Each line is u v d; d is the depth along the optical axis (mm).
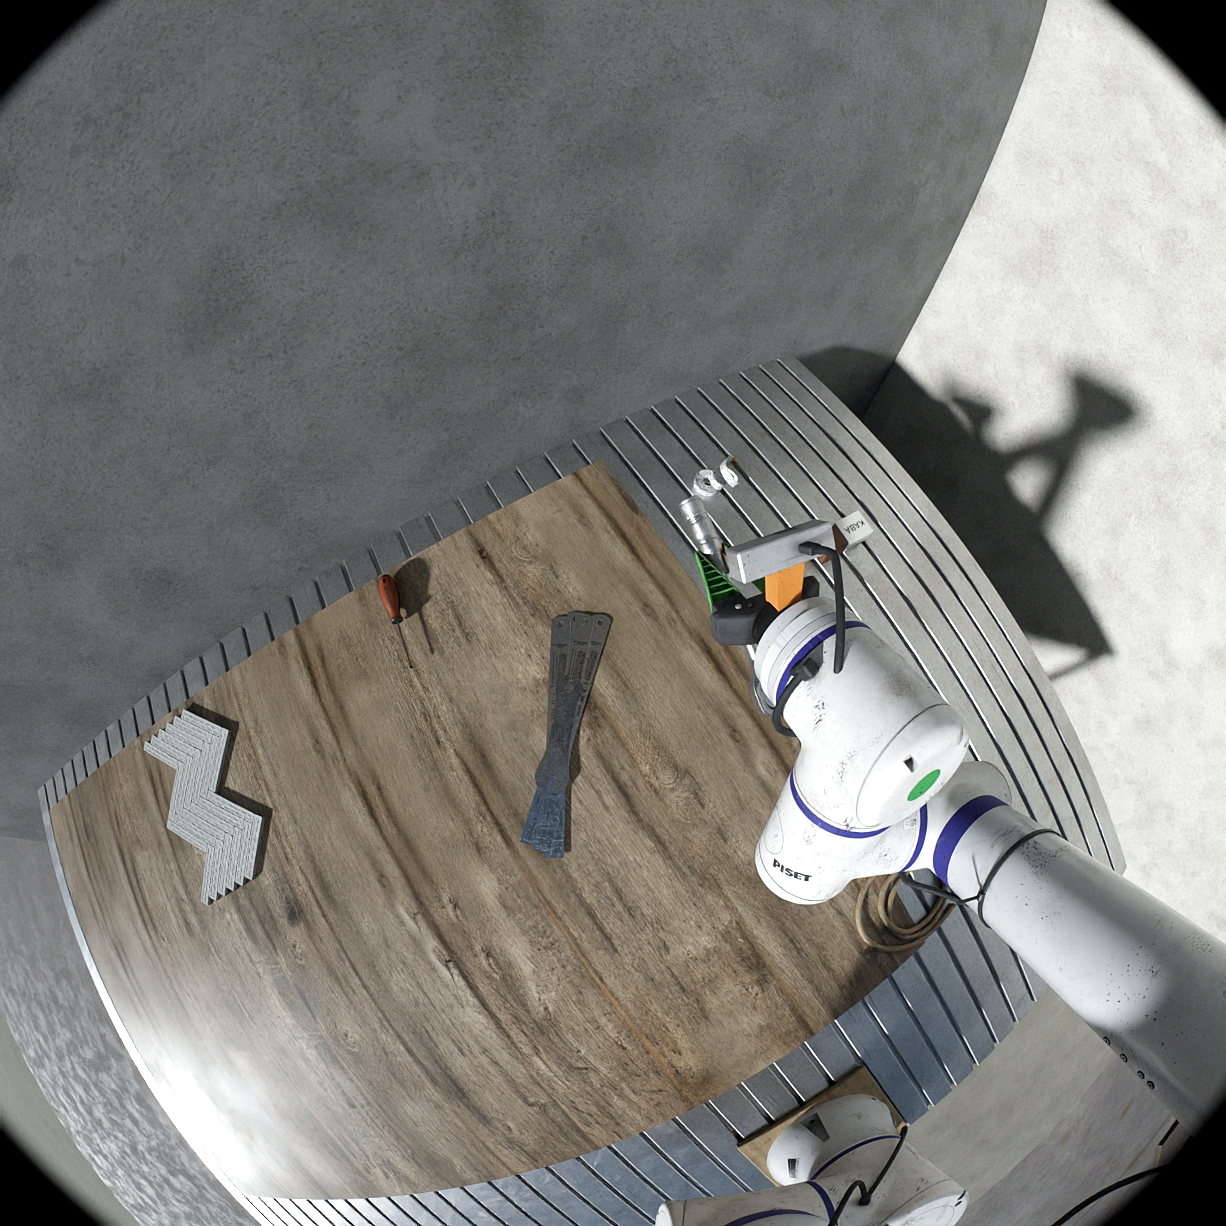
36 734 561
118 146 132
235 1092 387
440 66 262
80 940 438
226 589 724
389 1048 470
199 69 124
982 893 255
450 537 744
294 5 118
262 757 616
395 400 646
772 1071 465
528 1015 505
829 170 577
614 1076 470
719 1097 451
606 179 486
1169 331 450
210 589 696
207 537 613
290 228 346
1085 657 1109
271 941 515
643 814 608
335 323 486
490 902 563
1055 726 640
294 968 504
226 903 528
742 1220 197
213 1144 311
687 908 563
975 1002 480
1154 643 822
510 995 515
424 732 640
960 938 520
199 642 772
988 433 1169
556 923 555
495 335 645
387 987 508
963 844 302
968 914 534
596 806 611
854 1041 473
